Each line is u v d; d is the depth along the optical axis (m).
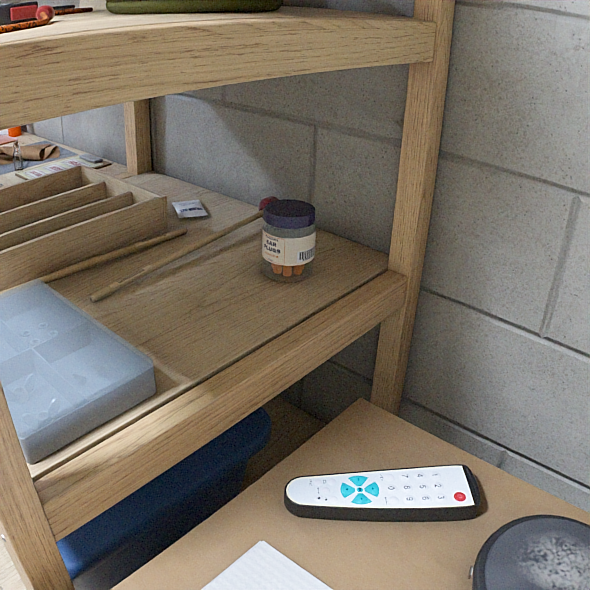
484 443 0.866
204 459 0.712
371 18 0.574
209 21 0.418
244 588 0.462
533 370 0.767
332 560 0.501
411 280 0.811
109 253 0.790
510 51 0.633
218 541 0.514
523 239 0.713
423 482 0.562
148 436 0.508
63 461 0.474
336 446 0.635
